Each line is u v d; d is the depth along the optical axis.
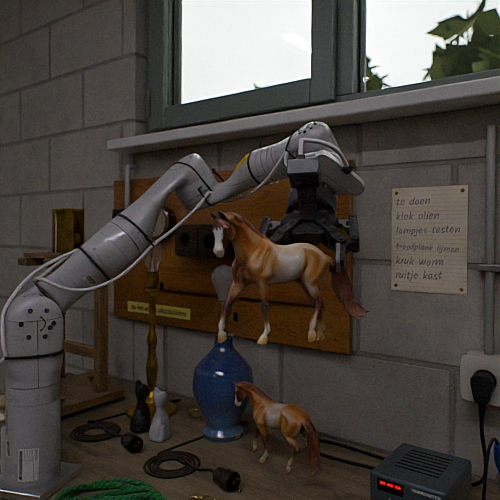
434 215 0.996
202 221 1.336
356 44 1.163
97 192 1.641
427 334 1.008
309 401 1.171
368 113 1.005
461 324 0.969
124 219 0.994
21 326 0.870
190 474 0.963
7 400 0.891
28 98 1.886
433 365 1.002
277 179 0.968
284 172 0.944
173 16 1.511
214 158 1.340
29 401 0.881
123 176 1.562
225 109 1.345
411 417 1.028
